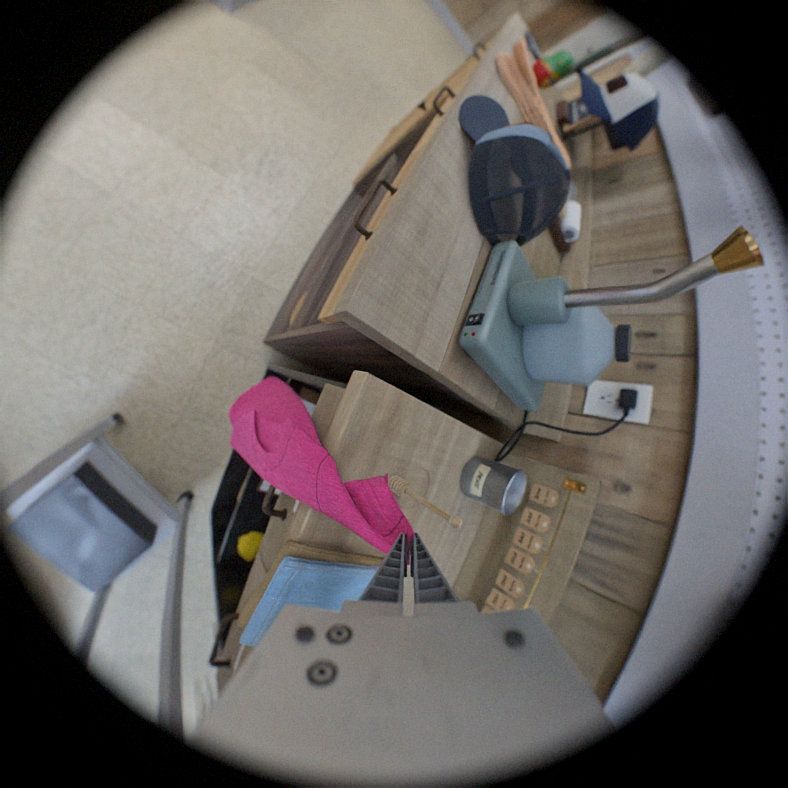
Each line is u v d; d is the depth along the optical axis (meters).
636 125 0.402
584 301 0.255
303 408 0.386
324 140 1.044
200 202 0.788
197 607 0.836
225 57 0.707
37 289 0.502
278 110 0.893
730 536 0.192
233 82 0.755
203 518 0.874
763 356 0.230
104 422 0.590
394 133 0.977
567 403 0.455
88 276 0.599
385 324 0.266
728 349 0.265
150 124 0.621
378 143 1.225
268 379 0.551
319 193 1.069
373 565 0.297
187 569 0.825
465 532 0.433
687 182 0.369
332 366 0.761
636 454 0.339
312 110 0.983
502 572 0.357
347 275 0.364
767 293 0.238
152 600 0.727
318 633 0.062
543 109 0.428
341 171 1.119
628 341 0.267
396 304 0.273
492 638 0.058
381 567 0.119
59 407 0.569
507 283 0.318
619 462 0.355
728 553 0.185
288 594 0.227
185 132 0.701
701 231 0.333
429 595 0.097
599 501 0.353
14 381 0.475
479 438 0.425
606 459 0.373
